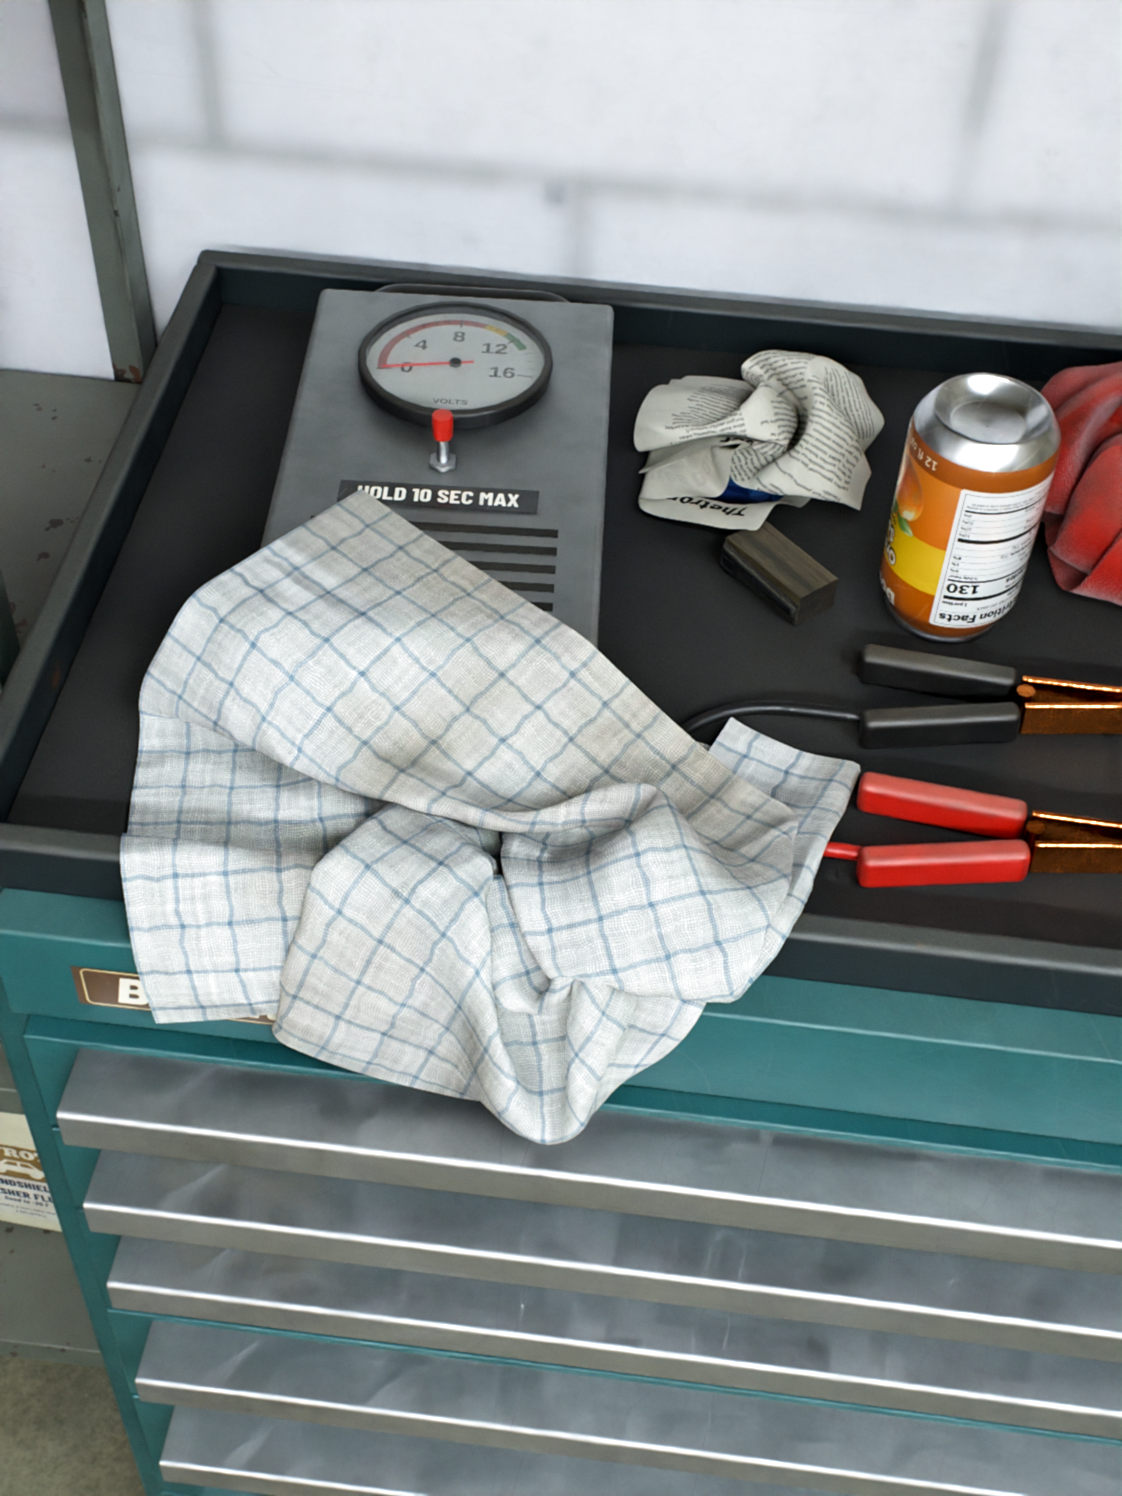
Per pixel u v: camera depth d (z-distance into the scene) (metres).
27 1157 1.473
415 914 0.729
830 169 1.004
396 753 0.776
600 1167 0.775
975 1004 0.742
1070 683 0.829
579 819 0.752
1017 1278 0.829
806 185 1.012
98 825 0.785
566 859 0.746
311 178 1.045
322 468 0.853
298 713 0.774
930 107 0.973
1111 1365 0.883
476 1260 0.833
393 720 0.779
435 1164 0.777
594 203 1.035
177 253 1.092
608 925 0.712
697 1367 0.882
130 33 0.996
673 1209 0.780
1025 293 1.044
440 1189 0.791
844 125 0.985
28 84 1.025
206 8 0.981
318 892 0.733
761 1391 0.973
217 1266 0.902
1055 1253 0.768
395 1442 1.060
